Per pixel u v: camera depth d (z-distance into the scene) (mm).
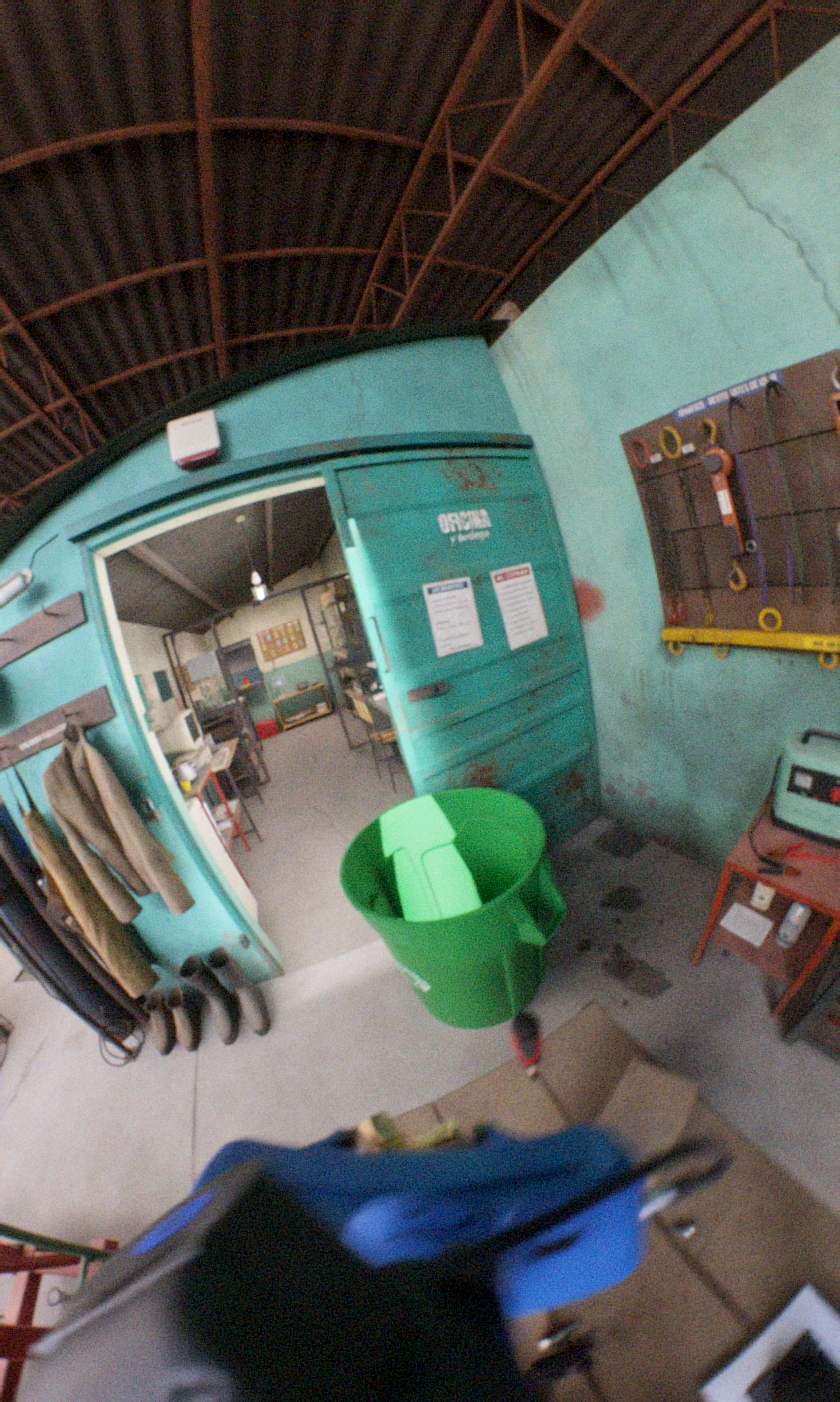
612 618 1446
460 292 2290
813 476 451
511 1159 76
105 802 895
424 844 1334
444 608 1360
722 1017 605
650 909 1183
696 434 717
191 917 1193
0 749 769
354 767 3815
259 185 708
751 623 820
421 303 2402
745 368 464
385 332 1013
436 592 1339
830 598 536
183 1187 357
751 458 597
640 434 901
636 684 1436
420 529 1290
